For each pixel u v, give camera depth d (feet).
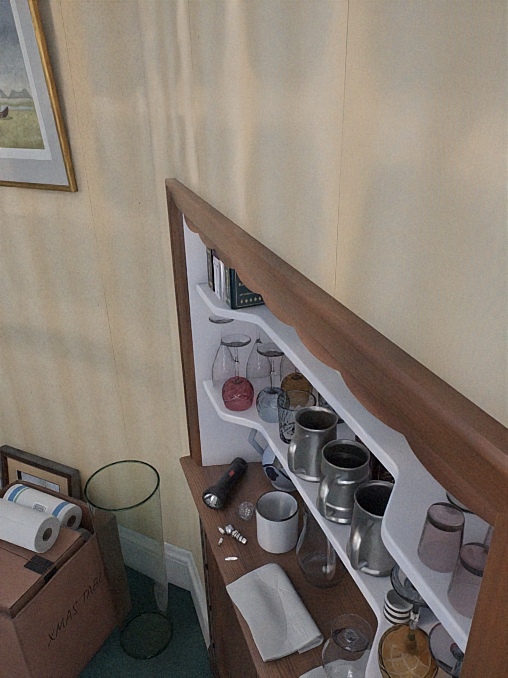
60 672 5.644
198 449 4.772
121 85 4.482
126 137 4.664
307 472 3.323
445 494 2.026
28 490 6.325
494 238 1.091
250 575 3.720
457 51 1.101
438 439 1.308
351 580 3.744
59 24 4.500
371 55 1.384
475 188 1.118
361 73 1.440
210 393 4.291
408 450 2.261
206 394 4.540
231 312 3.619
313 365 2.924
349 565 2.792
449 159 1.176
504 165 1.036
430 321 1.337
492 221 1.089
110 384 6.062
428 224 1.281
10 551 5.549
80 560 5.634
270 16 1.918
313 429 3.489
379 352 1.464
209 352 4.371
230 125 2.534
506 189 1.041
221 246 2.883
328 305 1.759
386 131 1.377
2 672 5.502
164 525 6.698
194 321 4.240
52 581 5.292
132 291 5.355
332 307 1.743
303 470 3.304
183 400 5.269
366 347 1.512
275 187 2.140
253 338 4.352
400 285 1.434
